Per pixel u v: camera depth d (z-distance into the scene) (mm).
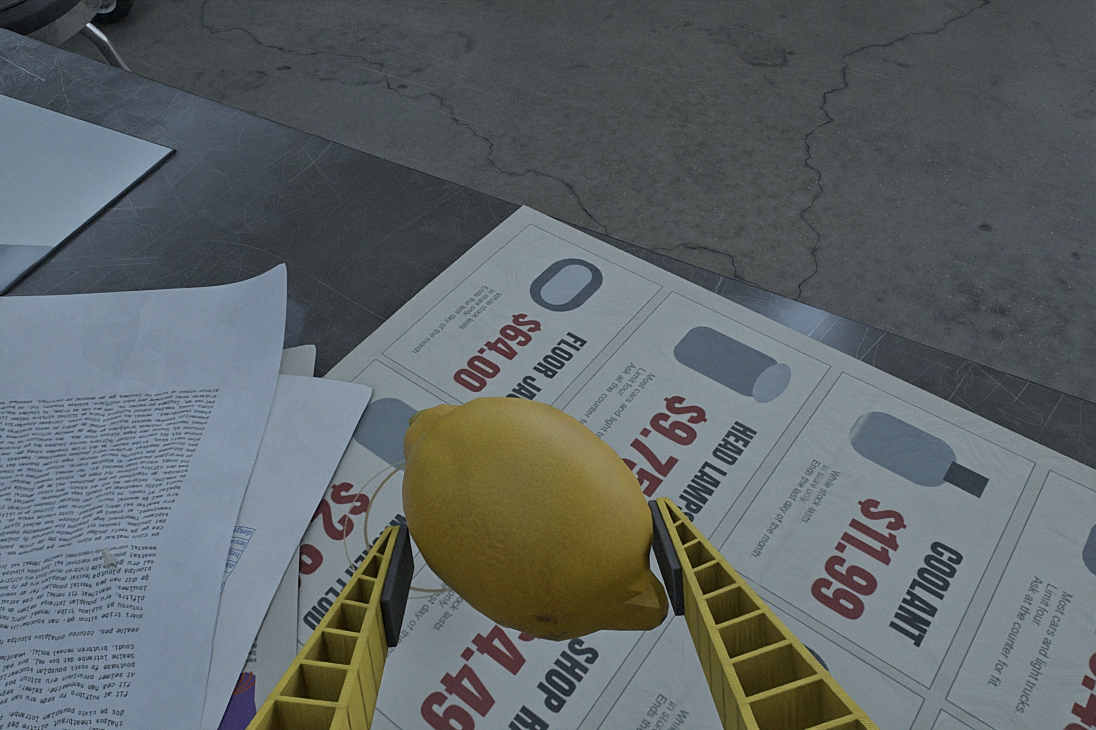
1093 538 405
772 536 413
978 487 425
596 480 175
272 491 443
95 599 405
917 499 422
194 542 419
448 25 2661
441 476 179
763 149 2177
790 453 443
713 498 428
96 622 400
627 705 368
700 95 2342
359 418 470
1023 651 371
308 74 2535
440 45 2590
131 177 633
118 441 476
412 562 198
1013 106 2224
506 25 2639
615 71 2442
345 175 622
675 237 1993
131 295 556
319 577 416
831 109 2265
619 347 496
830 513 419
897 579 395
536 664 382
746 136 2215
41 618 406
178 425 479
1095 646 371
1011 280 1842
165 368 513
